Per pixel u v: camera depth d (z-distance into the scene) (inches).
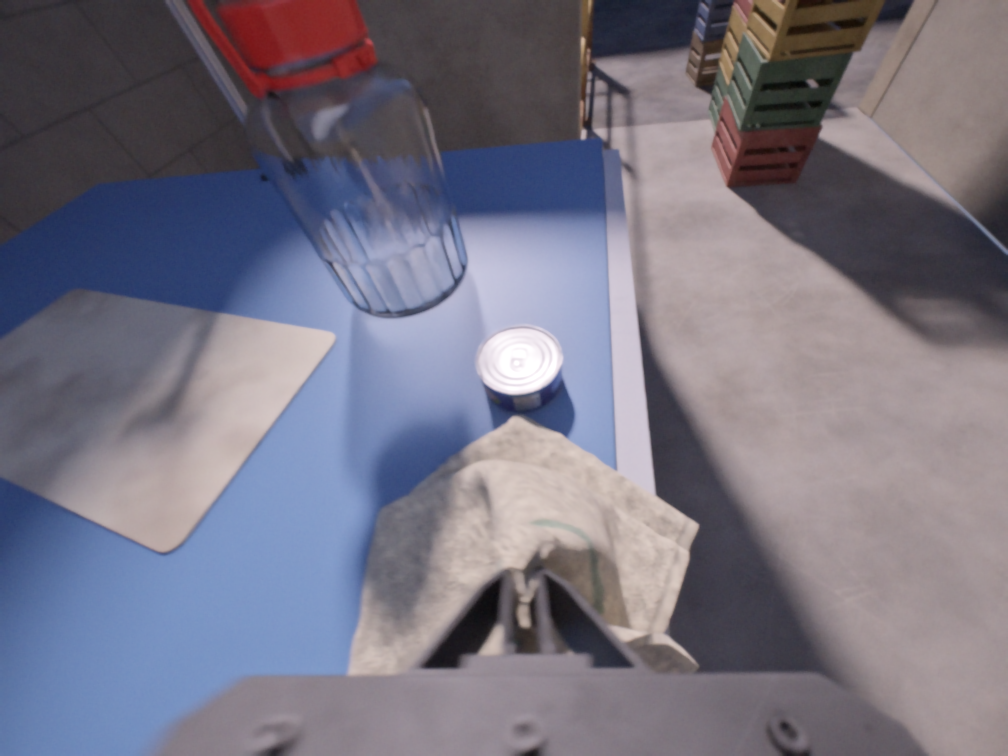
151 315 21.98
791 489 43.73
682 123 106.36
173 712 10.22
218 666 10.74
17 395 19.22
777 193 79.63
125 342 20.71
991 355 50.46
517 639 4.92
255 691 2.41
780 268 65.94
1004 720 30.77
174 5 23.88
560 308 17.73
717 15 107.98
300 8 10.33
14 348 21.87
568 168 26.13
